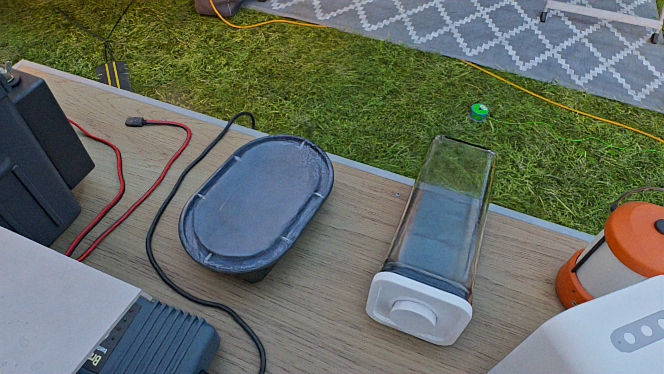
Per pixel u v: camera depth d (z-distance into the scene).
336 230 0.579
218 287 0.523
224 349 0.477
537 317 0.509
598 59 2.109
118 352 0.421
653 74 2.050
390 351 0.481
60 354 0.155
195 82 1.918
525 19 2.317
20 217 0.491
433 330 0.444
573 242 0.576
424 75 1.990
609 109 1.867
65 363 0.153
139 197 0.604
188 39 2.109
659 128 1.814
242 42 2.108
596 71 2.043
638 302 0.328
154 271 0.534
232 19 2.247
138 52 2.025
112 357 0.418
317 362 0.472
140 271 0.534
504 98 1.904
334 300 0.517
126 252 0.549
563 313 0.325
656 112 1.879
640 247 0.400
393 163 1.637
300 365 0.469
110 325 0.165
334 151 1.671
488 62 2.060
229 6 2.214
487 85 1.950
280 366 0.468
